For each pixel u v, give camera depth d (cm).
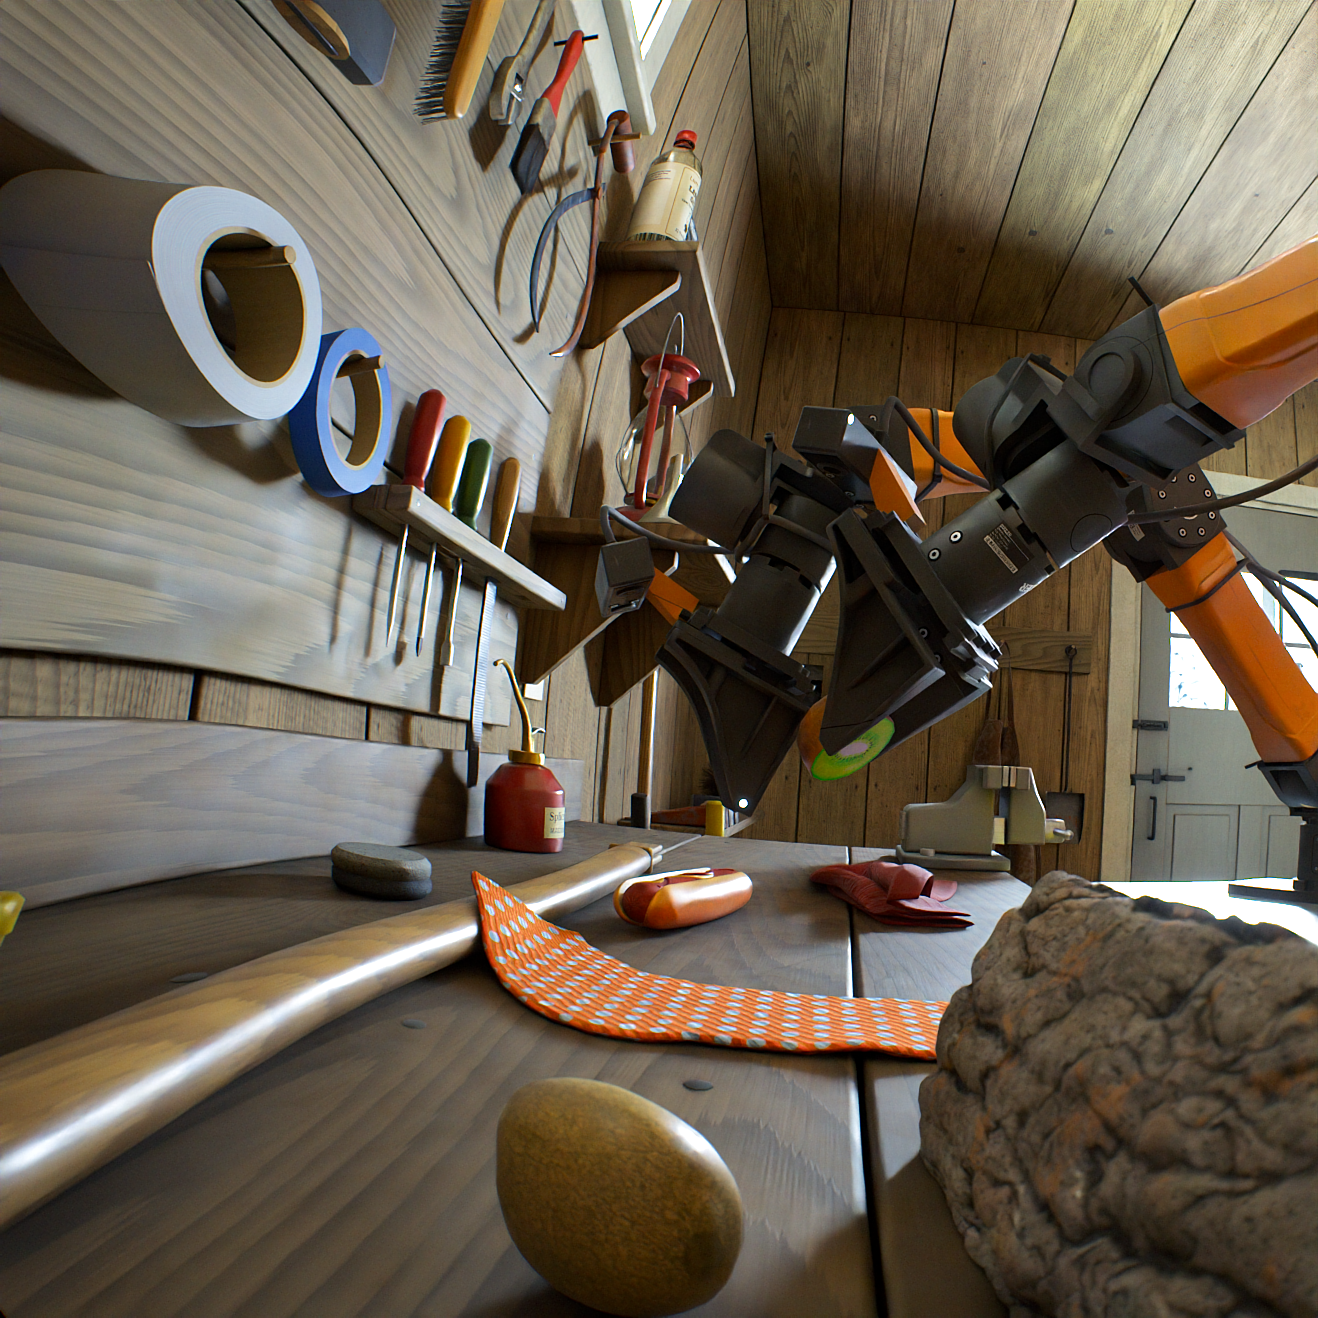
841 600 46.4
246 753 38.5
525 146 63.1
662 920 47.5
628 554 49.5
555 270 88.3
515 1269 11.7
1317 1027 10.0
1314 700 70.9
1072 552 48.3
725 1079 25.9
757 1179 18.5
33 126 26.9
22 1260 11.4
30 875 27.1
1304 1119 8.6
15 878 26.7
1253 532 320.7
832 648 288.3
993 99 192.5
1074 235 253.9
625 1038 28.0
